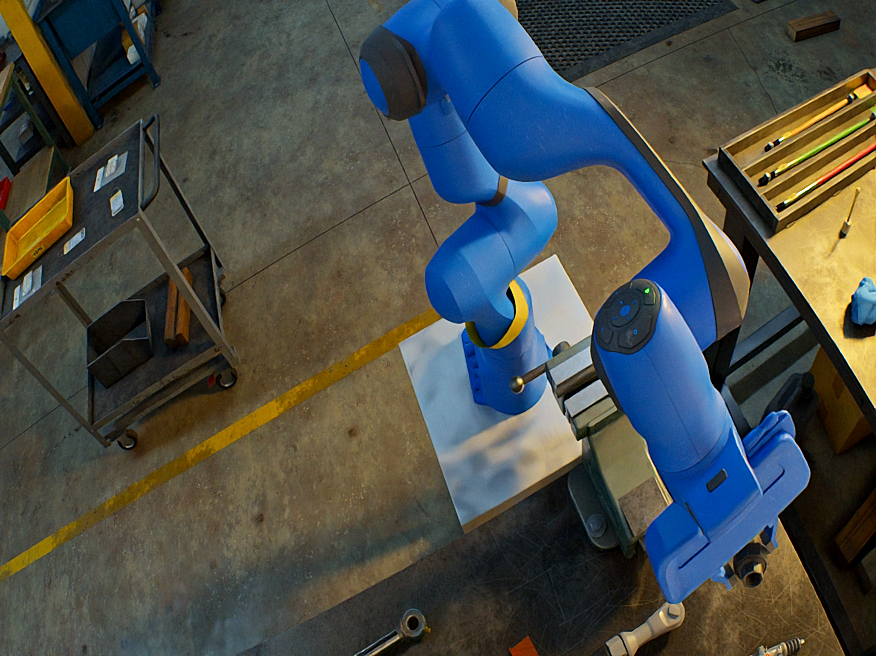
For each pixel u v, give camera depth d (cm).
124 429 237.6
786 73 263.4
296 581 204.4
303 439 230.5
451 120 80.4
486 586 100.0
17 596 226.5
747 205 122.6
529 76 57.8
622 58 291.3
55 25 339.2
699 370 50.0
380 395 231.6
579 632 92.7
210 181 322.4
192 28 429.8
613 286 229.6
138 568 220.2
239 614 202.9
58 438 263.6
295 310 261.5
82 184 203.1
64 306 309.5
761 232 118.6
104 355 224.3
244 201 305.6
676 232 57.1
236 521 220.6
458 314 93.0
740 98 261.4
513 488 114.0
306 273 270.1
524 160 59.6
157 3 464.2
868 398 96.1
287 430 234.1
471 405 124.2
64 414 269.9
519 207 91.0
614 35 300.0
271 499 221.6
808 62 264.2
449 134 81.4
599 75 288.4
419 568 104.1
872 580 148.9
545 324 128.9
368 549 204.2
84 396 271.6
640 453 93.2
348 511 212.5
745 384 197.9
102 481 244.6
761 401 193.5
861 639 147.8
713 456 51.4
